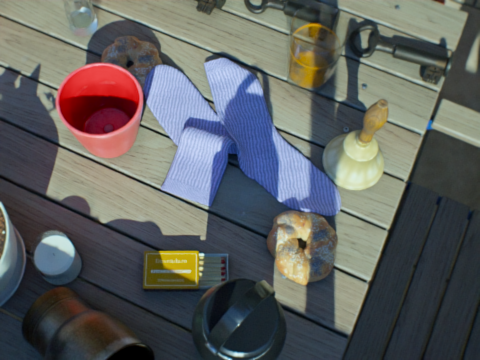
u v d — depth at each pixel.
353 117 0.899
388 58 0.936
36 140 0.890
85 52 0.946
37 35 0.959
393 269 1.108
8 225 0.716
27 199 0.855
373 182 0.853
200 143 0.861
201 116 0.896
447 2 1.864
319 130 0.891
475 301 1.085
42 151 0.883
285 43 0.948
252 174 0.858
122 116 0.894
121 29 0.961
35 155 0.881
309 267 0.791
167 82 0.912
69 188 0.861
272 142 0.877
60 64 0.938
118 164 0.874
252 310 0.521
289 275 0.794
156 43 0.951
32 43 0.953
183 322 0.789
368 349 1.055
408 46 0.917
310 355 0.772
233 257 0.821
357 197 0.851
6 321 0.792
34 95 0.918
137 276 0.813
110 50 0.915
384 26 0.967
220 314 0.563
